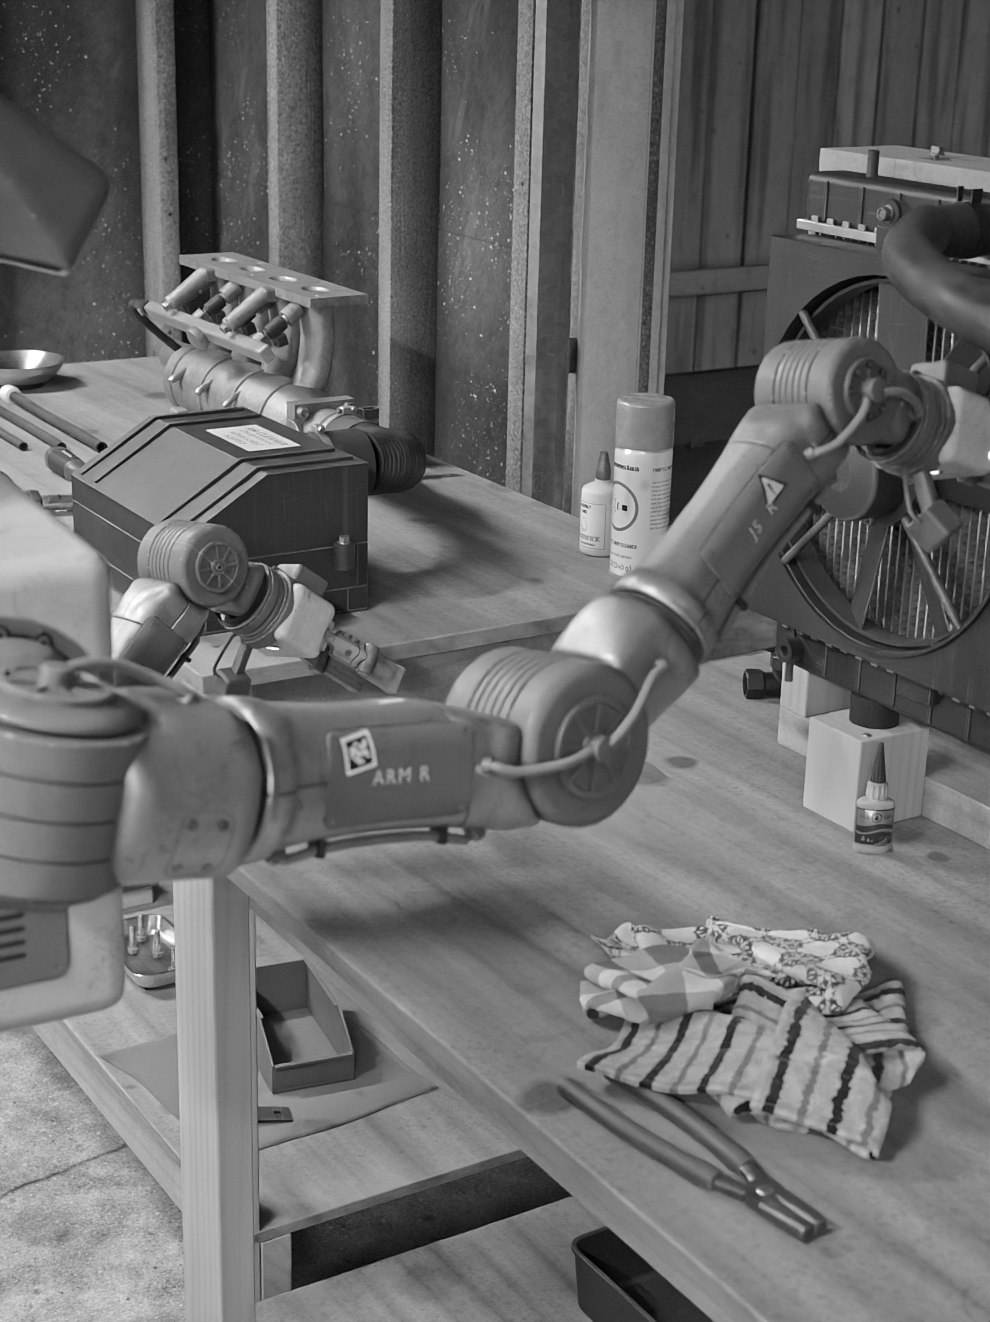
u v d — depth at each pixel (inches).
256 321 114.31
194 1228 80.54
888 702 70.78
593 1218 90.90
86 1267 99.75
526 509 102.79
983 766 74.16
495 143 127.36
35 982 45.06
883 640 68.66
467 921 64.88
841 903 66.72
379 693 84.54
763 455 51.13
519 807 46.56
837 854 70.32
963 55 320.18
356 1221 103.83
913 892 67.63
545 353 115.94
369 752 43.85
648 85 113.24
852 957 60.24
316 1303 84.80
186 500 83.54
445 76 131.20
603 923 64.97
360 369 146.61
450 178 132.54
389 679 72.56
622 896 66.84
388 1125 97.62
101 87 156.18
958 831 72.09
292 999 107.19
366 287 144.02
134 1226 102.99
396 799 44.50
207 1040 76.27
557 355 116.40
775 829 72.19
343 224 145.51
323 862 68.75
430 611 86.87
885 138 316.60
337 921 64.67
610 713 47.45
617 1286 81.48
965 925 65.43
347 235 145.25
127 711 39.77
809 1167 52.25
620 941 62.80
